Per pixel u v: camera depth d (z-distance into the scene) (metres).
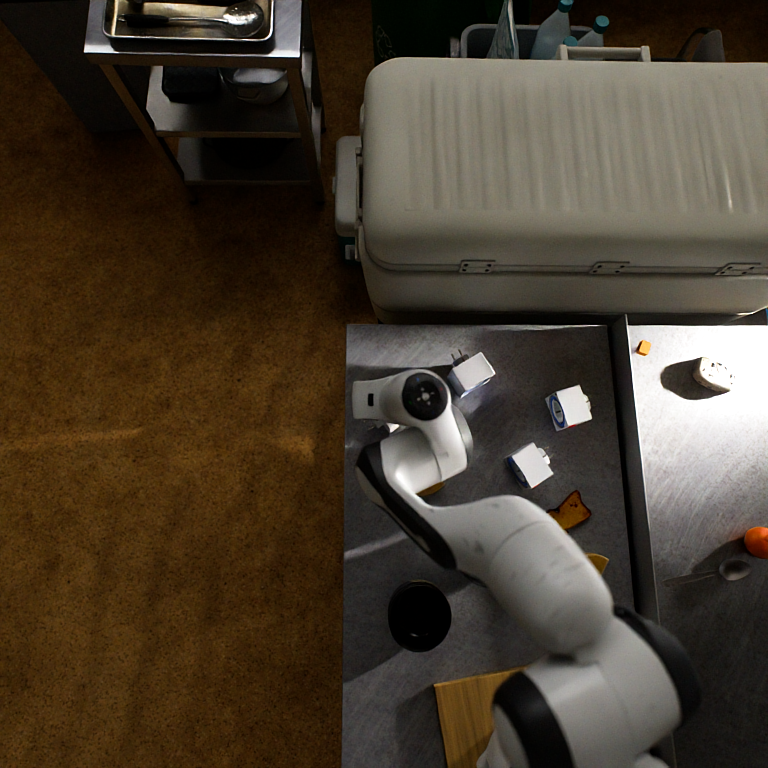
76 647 1.825
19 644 1.821
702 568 1.088
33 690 1.792
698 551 1.096
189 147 2.079
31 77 2.319
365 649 1.033
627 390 1.122
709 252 0.948
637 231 0.928
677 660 0.522
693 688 0.515
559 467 1.124
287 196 2.234
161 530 1.920
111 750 1.761
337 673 1.836
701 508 1.116
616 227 0.927
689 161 0.957
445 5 1.635
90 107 2.119
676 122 0.976
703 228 0.932
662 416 1.157
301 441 2.009
